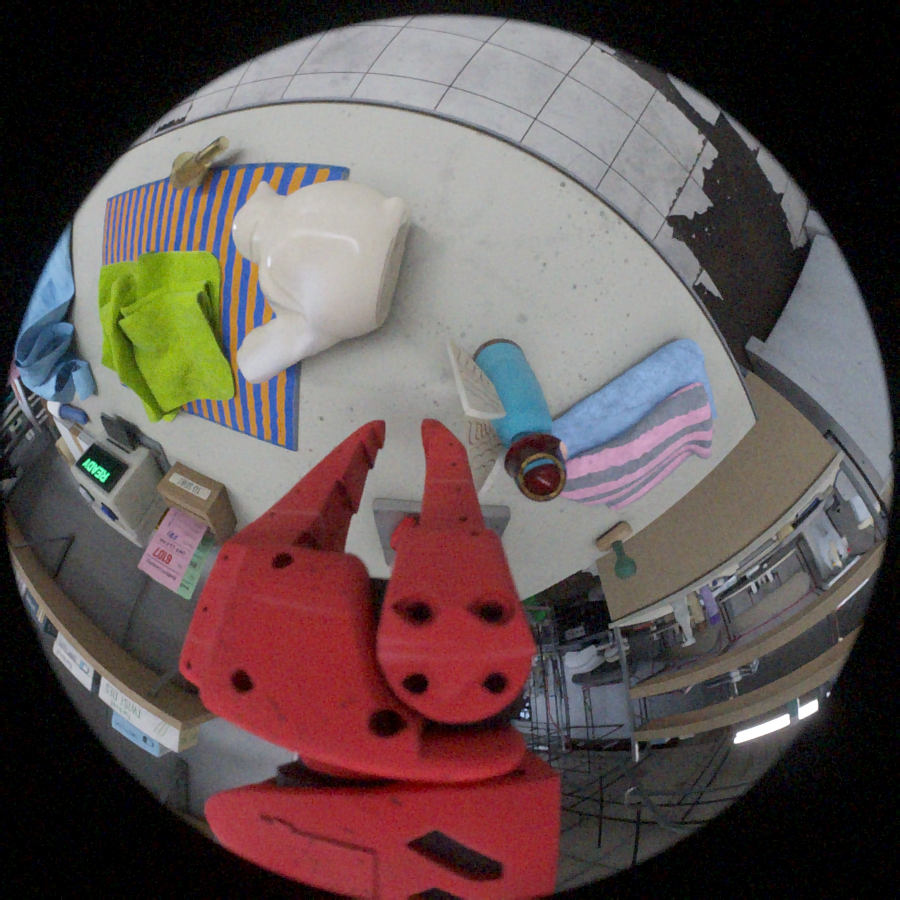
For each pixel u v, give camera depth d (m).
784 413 0.541
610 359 0.160
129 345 0.099
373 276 0.088
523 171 0.081
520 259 0.120
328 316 0.097
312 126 0.050
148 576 0.300
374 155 0.074
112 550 0.257
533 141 0.406
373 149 0.071
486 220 0.105
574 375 0.172
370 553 0.371
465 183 0.089
